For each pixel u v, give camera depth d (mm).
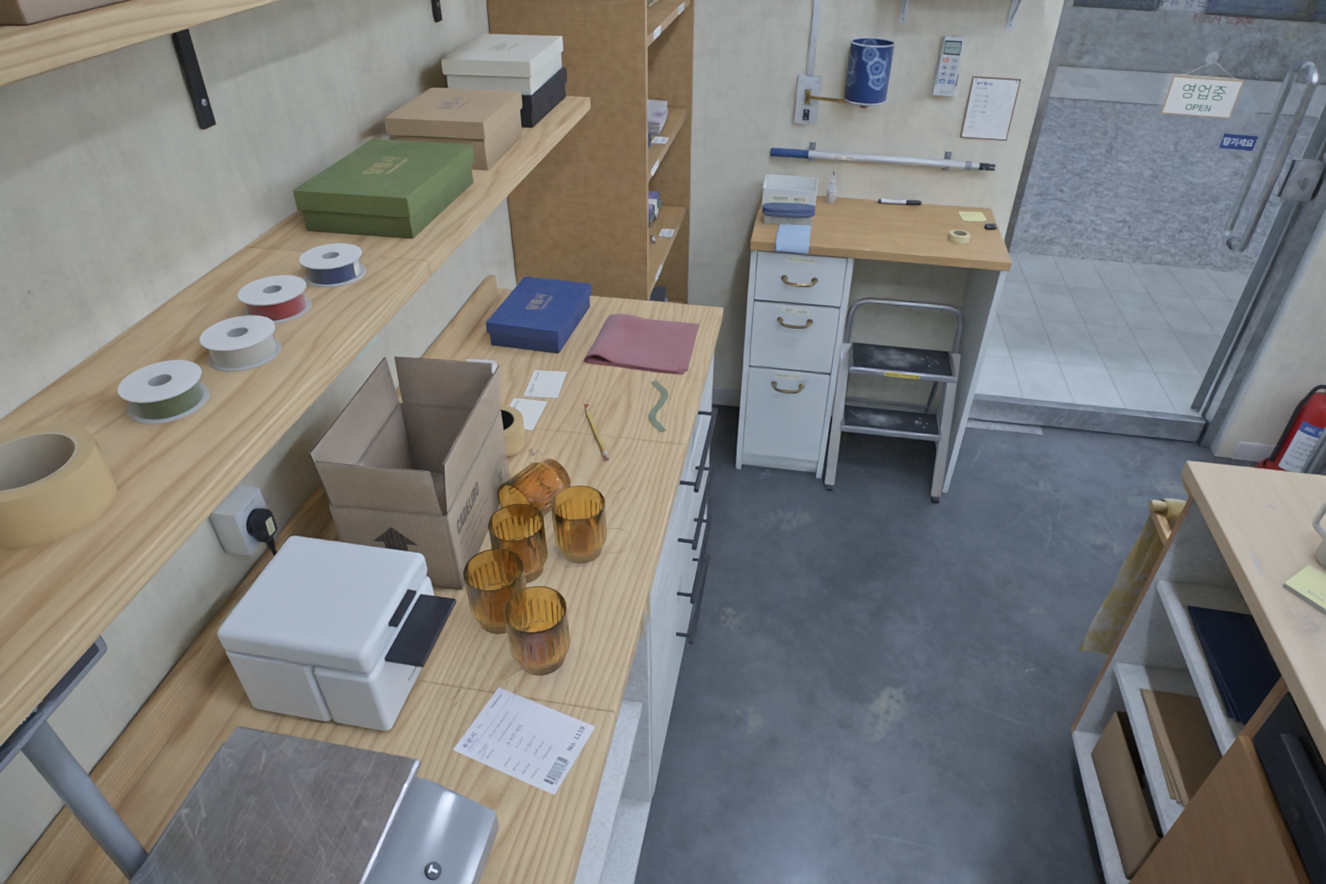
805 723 2086
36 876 851
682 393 1700
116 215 897
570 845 940
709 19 2434
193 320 941
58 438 684
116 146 885
